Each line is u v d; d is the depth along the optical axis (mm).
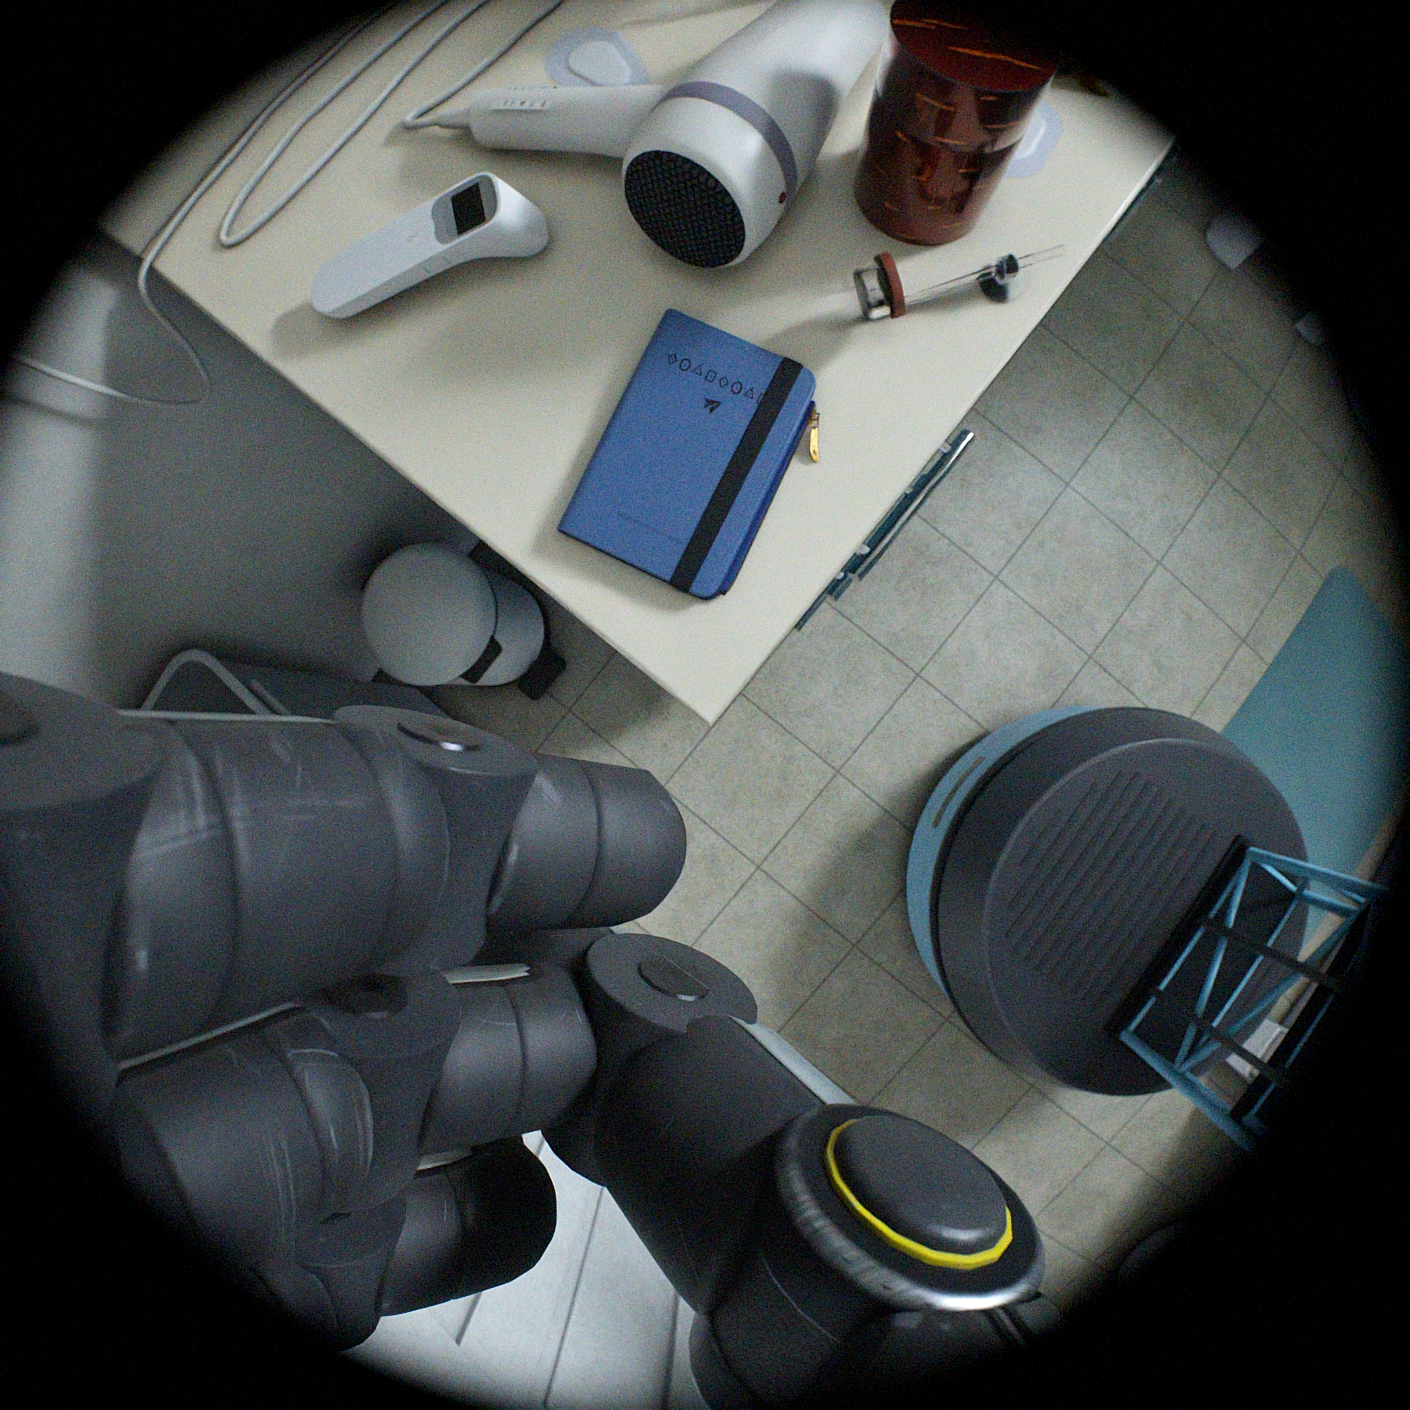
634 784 79
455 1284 73
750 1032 81
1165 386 1136
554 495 368
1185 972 819
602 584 365
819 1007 1180
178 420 542
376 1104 60
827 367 356
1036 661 1155
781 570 358
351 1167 55
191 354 476
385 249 344
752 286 360
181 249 390
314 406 674
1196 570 1131
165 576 649
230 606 771
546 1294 599
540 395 369
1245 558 1123
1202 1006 737
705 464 351
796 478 357
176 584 670
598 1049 81
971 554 1165
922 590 1171
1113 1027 841
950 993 956
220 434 593
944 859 958
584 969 87
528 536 369
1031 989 858
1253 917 811
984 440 1164
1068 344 1151
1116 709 941
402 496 929
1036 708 1154
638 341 365
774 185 295
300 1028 58
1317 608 1105
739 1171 62
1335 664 1100
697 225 312
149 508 576
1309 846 1102
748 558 359
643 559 352
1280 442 1116
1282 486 1116
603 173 367
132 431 507
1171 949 835
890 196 325
